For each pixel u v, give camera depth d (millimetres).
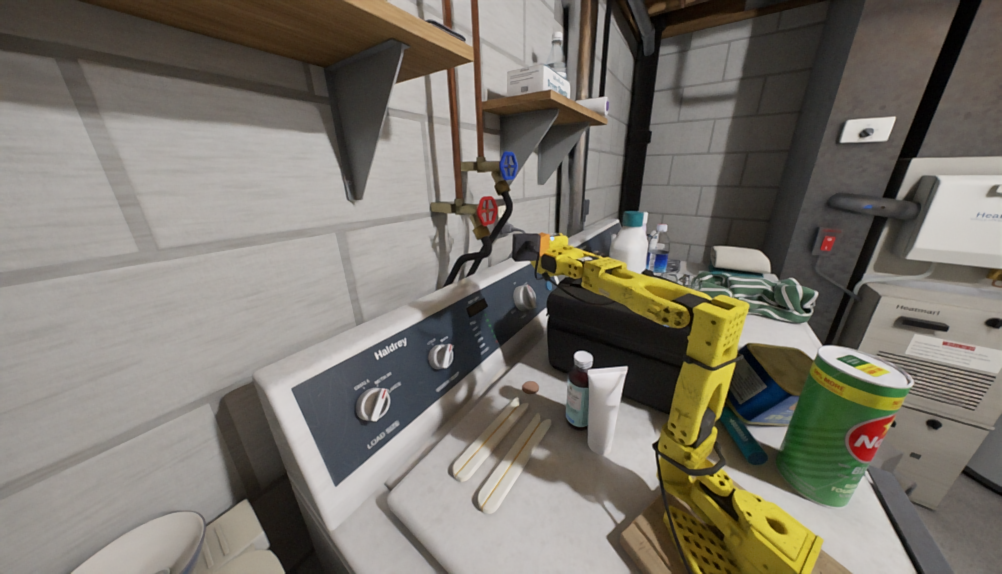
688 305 253
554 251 408
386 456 377
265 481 448
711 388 246
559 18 968
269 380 321
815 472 320
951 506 1121
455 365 496
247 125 364
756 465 369
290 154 406
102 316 296
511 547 289
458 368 498
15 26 236
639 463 372
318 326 477
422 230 625
